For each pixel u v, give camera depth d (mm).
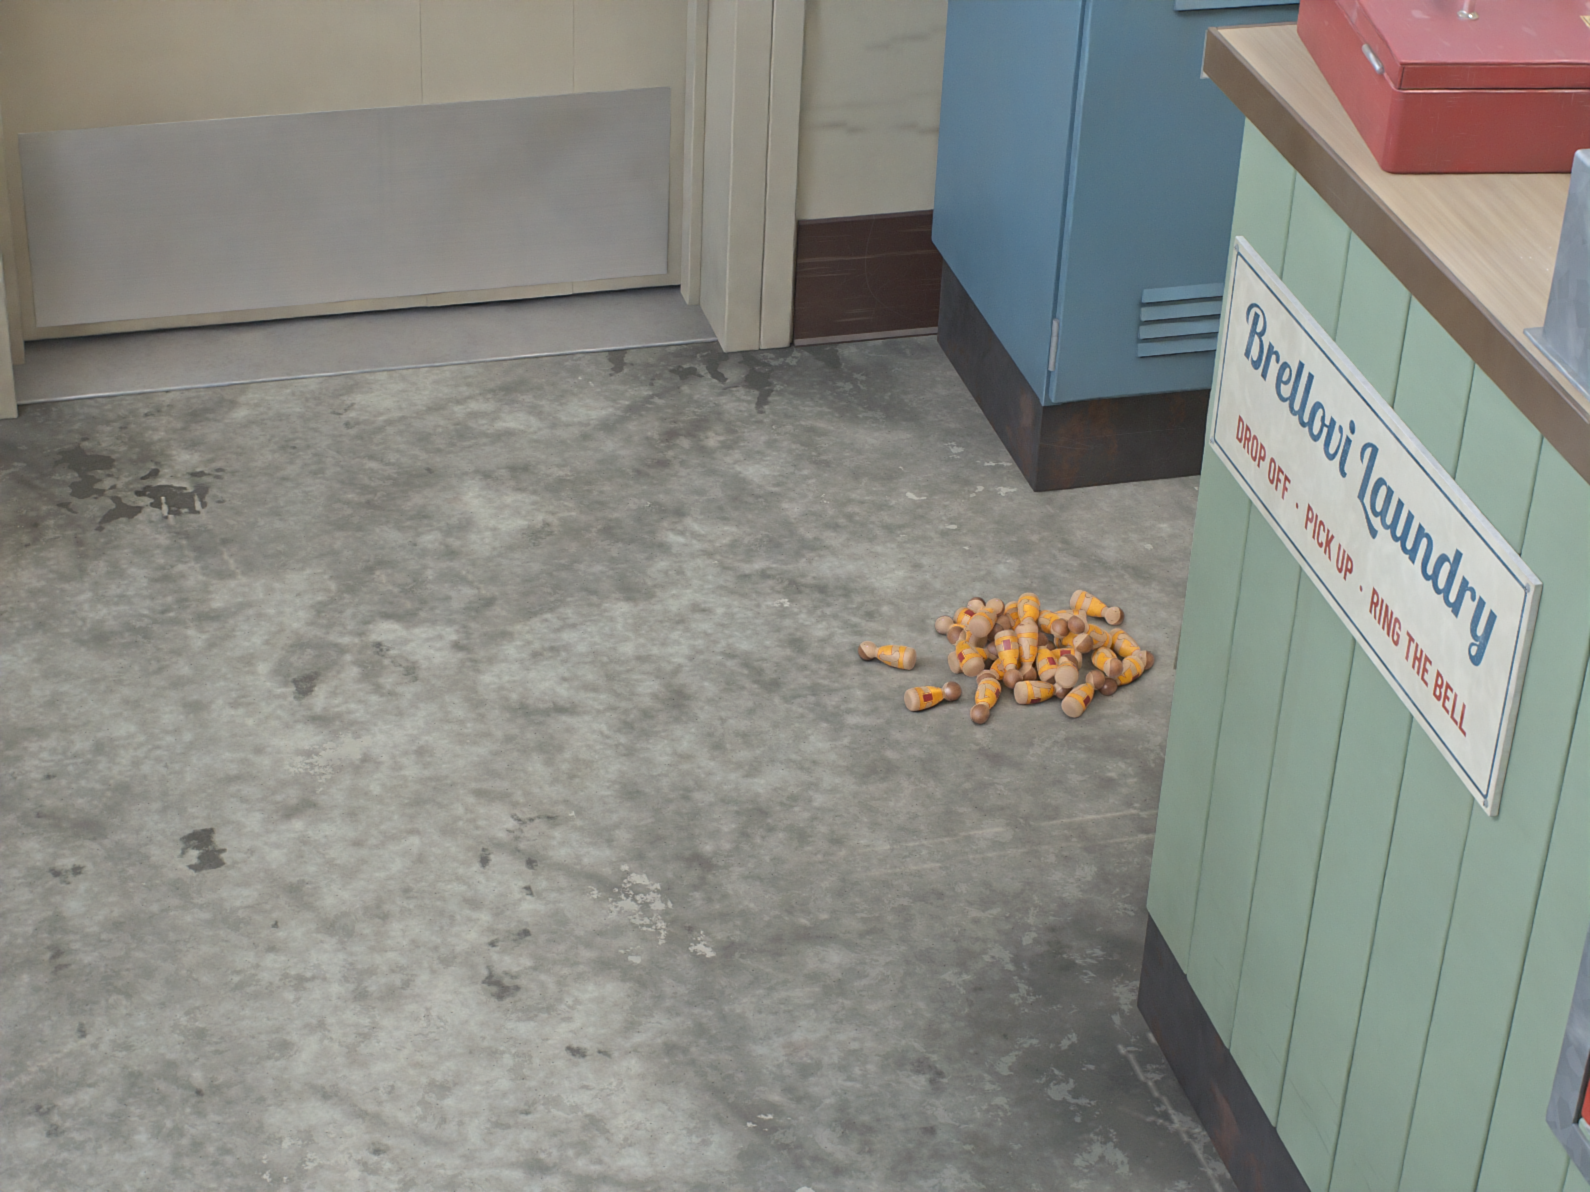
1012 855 2980
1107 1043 2754
